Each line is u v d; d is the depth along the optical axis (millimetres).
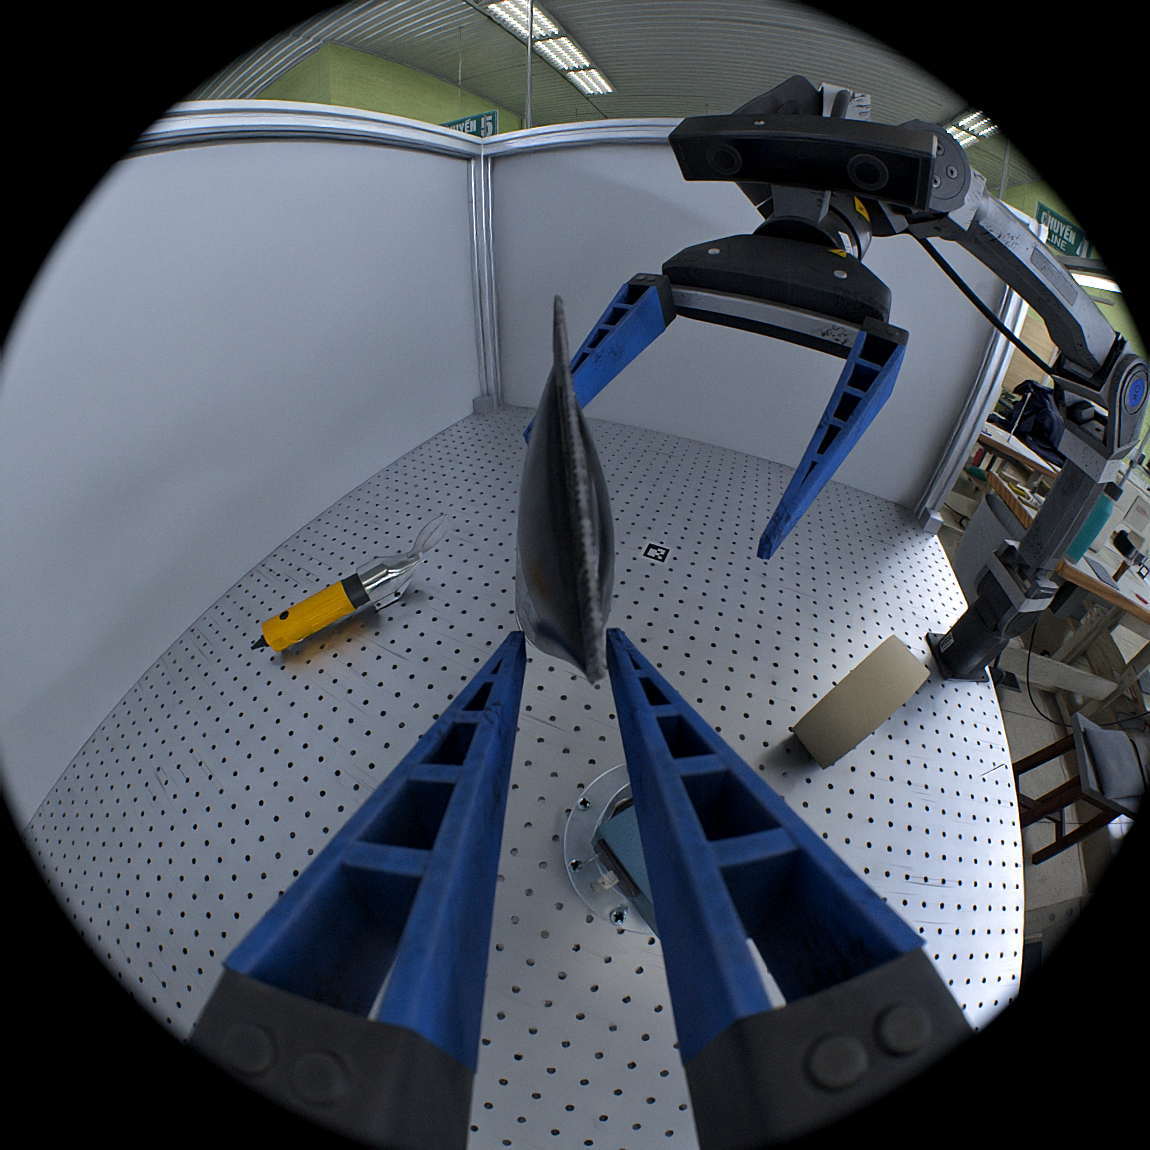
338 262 433
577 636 60
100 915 118
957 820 240
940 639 407
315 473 559
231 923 175
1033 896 458
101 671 272
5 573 143
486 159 531
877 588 488
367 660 393
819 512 631
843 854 245
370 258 479
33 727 170
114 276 168
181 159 153
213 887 193
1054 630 1264
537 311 755
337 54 1675
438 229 568
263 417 437
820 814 275
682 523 584
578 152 491
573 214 584
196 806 242
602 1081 129
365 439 636
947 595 478
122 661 303
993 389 414
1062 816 518
